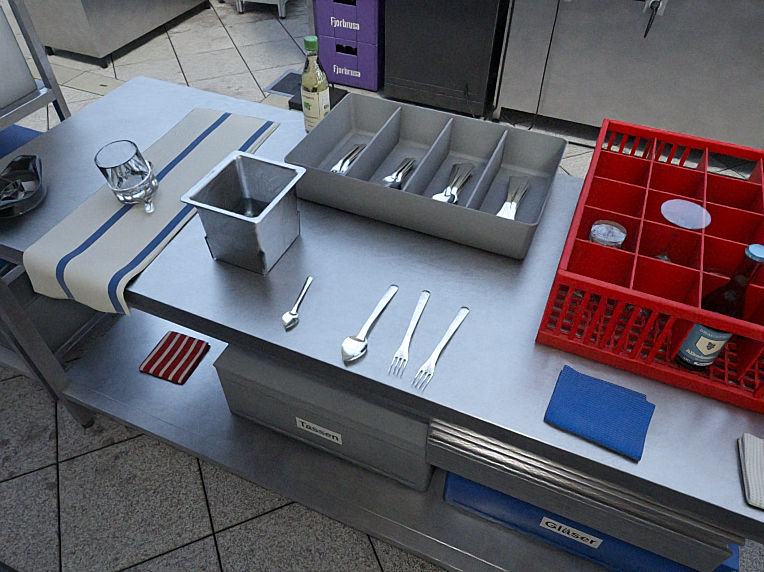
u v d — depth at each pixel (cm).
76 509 163.5
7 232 114.7
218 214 98.4
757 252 75.0
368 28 316.3
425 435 130.9
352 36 323.4
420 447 129.4
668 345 93.6
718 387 86.1
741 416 85.8
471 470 98.2
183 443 154.2
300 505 164.7
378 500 143.5
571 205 122.2
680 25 249.9
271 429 156.7
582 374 89.5
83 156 134.3
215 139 139.5
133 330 182.1
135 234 114.1
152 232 114.5
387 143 131.7
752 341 83.8
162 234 114.0
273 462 150.5
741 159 293.9
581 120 295.9
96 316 196.7
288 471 148.8
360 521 139.7
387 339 95.9
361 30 318.8
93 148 136.7
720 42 248.0
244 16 425.7
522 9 271.7
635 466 80.0
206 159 133.3
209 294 102.9
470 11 282.3
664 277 89.3
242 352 147.4
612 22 259.9
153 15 384.0
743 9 237.0
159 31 405.0
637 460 80.2
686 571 118.6
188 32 404.2
